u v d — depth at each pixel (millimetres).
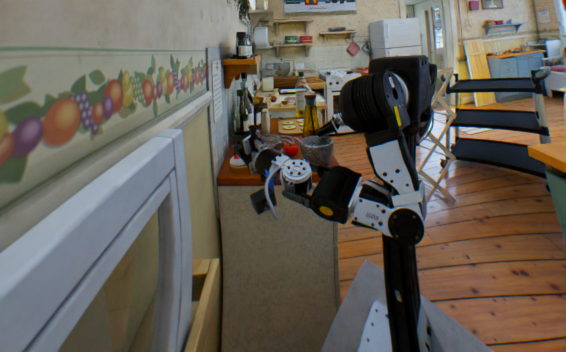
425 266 1137
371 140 425
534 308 983
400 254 490
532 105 3495
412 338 462
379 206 372
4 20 158
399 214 352
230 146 1057
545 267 1135
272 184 459
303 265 711
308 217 744
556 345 877
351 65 4265
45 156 182
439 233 1330
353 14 4423
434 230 1357
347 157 2736
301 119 1422
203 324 299
